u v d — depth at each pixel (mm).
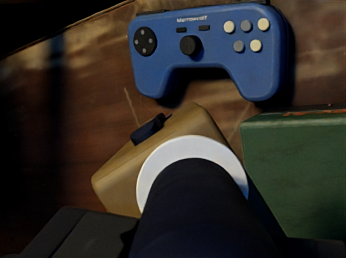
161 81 354
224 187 51
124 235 64
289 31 303
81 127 471
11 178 597
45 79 492
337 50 285
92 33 426
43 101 504
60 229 64
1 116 574
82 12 778
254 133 272
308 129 249
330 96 296
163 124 111
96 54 430
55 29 836
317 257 58
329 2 280
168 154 80
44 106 505
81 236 62
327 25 285
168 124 95
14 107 547
